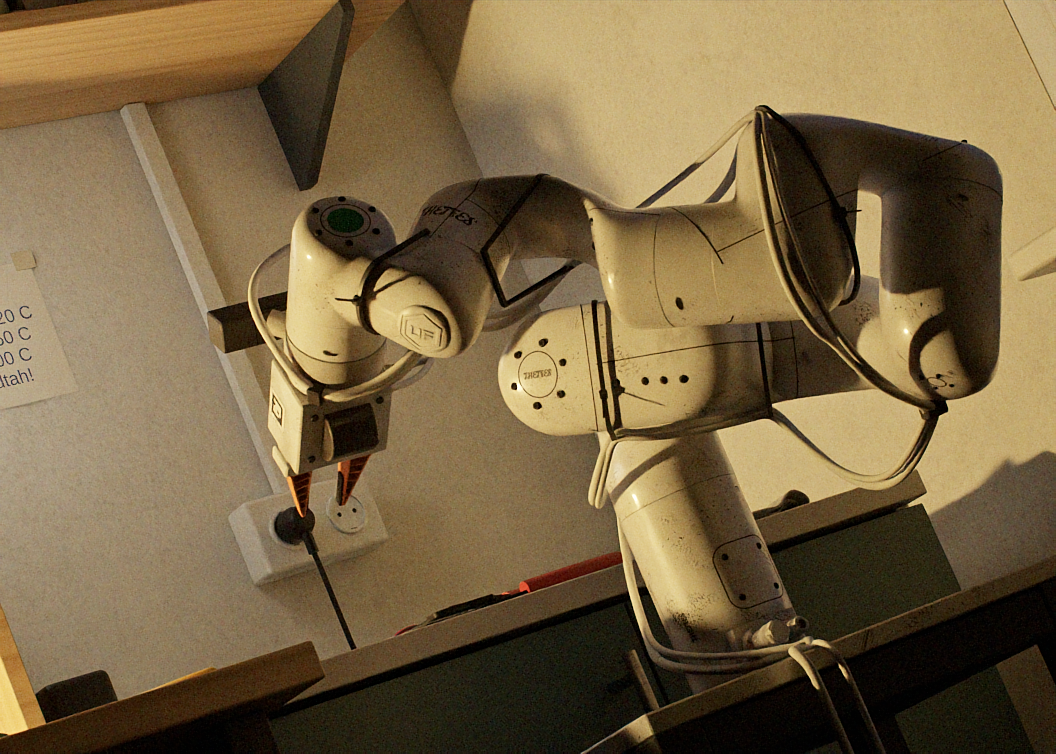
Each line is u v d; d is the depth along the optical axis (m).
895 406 2.798
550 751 2.280
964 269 1.926
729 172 2.002
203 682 2.006
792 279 1.888
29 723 2.421
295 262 2.011
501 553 3.055
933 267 1.926
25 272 2.884
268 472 2.933
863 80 2.741
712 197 2.021
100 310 2.915
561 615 2.337
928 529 2.584
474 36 3.206
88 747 1.942
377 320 1.999
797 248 1.879
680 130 2.964
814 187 1.899
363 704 2.208
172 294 2.968
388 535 2.938
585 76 3.067
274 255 2.117
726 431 3.005
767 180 1.907
